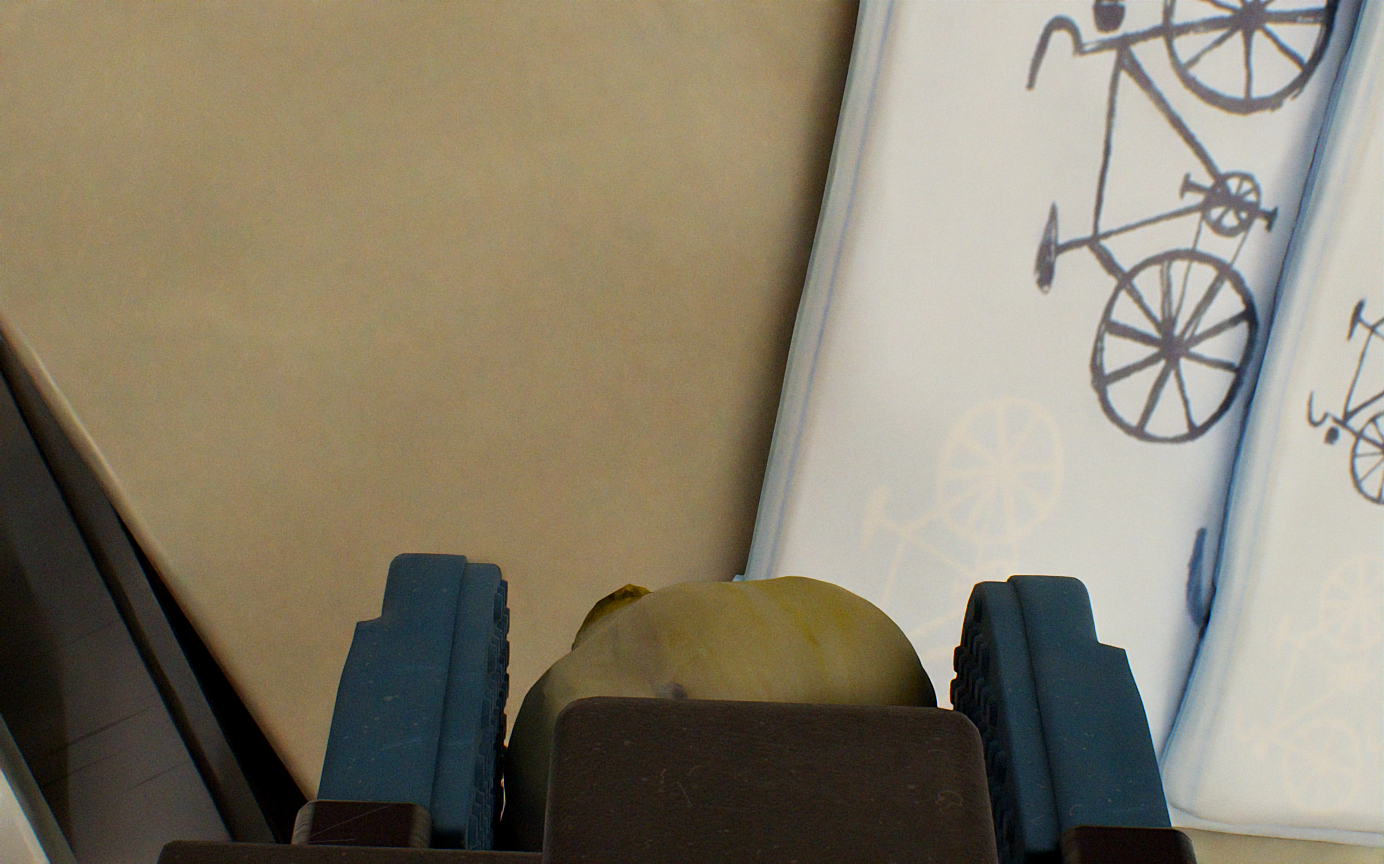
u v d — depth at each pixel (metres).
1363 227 0.498
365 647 0.251
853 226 0.475
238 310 0.460
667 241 0.479
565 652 0.492
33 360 0.453
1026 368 0.494
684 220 0.479
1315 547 0.514
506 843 0.272
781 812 0.189
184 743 1.280
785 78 0.478
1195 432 0.511
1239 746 0.516
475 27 0.460
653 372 0.484
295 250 0.460
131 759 1.274
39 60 0.441
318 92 0.455
